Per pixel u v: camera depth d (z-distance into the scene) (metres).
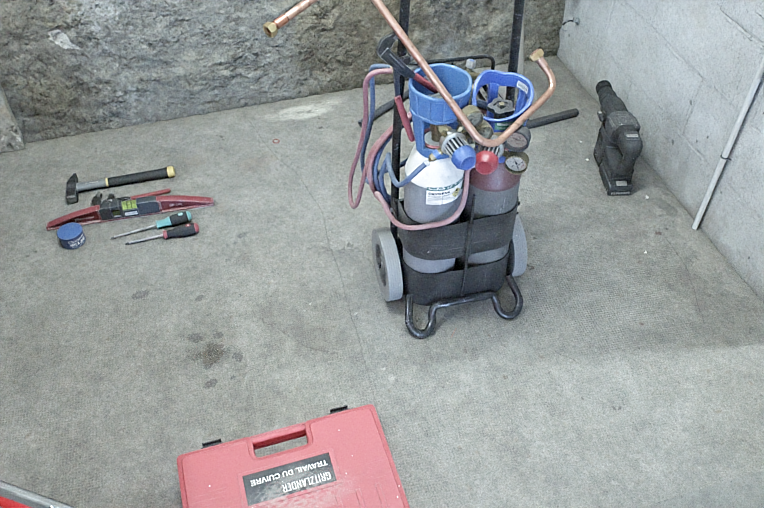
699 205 2.267
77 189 2.375
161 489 1.703
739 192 2.079
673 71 2.257
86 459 1.754
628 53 2.469
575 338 1.998
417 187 1.732
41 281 2.134
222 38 2.514
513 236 2.006
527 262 2.187
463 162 1.565
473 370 1.927
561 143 2.570
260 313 2.055
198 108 2.668
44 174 2.455
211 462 1.618
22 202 2.362
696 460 1.754
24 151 2.537
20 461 1.750
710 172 2.184
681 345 1.982
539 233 2.269
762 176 1.979
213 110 2.689
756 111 1.955
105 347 1.976
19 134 2.512
